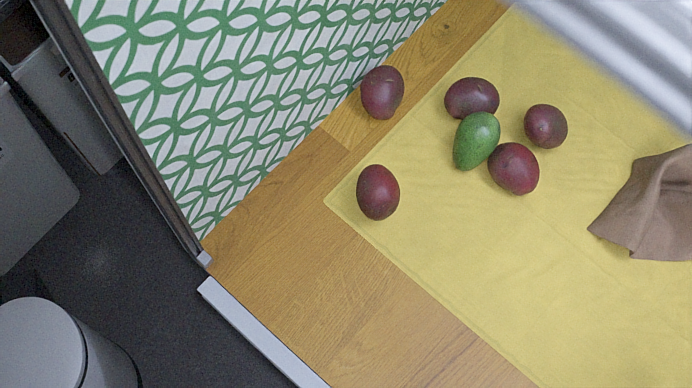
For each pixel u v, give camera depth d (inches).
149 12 27.93
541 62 51.38
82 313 76.92
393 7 46.47
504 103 50.19
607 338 44.19
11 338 58.69
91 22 25.61
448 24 52.60
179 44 31.00
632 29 5.16
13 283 61.46
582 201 47.52
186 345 75.67
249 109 40.27
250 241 46.81
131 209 81.23
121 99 30.25
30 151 64.83
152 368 74.78
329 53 43.60
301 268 46.14
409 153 48.88
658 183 44.36
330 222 47.22
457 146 46.98
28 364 57.84
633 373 43.34
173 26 29.80
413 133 49.41
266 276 45.97
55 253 79.40
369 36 46.58
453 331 44.58
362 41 46.24
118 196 81.82
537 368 43.62
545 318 44.74
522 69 51.17
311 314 45.07
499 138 47.00
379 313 45.05
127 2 26.48
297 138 48.41
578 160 48.59
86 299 77.49
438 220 47.16
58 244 79.79
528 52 51.68
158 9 28.25
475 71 51.12
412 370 43.75
